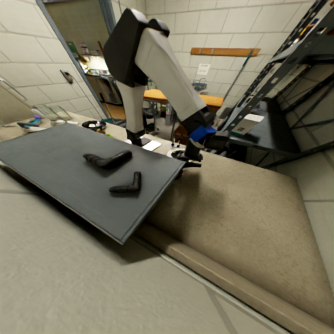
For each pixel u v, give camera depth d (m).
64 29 2.392
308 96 0.734
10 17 0.788
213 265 0.210
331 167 0.368
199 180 0.418
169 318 0.084
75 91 1.355
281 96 1.223
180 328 0.081
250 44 1.329
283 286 0.225
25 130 0.578
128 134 0.424
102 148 0.225
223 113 2.224
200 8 1.258
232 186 0.404
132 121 0.351
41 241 0.097
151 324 0.074
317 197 0.349
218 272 0.186
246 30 1.255
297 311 0.184
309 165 0.438
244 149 1.082
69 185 0.158
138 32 0.139
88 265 0.096
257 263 0.250
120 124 1.705
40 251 0.087
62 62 1.123
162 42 0.156
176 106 0.220
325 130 0.474
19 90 1.010
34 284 0.065
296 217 0.330
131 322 0.070
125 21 0.133
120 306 0.076
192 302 0.112
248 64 1.482
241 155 1.008
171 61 0.166
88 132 0.269
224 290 0.169
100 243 0.135
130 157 0.208
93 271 0.093
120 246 0.150
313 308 0.206
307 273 0.241
